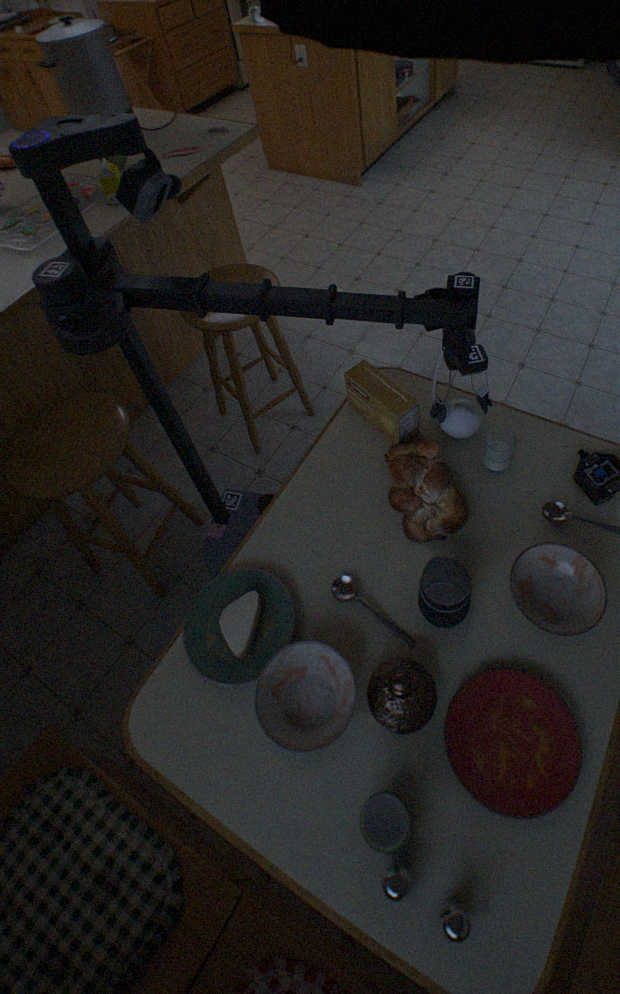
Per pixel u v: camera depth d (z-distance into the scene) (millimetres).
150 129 2072
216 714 854
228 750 816
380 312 898
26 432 1463
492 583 959
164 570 1810
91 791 1010
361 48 300
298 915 1082
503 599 938
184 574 1794
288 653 865
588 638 879
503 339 2406
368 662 889
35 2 4209
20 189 1870
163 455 2144
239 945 847
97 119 903
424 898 673
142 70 4289
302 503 1109
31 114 4490
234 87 4954
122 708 1522
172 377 2405
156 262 2127
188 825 1222
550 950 622
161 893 888
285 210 3340
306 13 320
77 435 1445
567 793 722
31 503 1937
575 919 951
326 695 849
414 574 985
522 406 2143
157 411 1338
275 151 3615
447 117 4057
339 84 3048
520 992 597
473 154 3614
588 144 3575
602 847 985
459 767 761
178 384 2405
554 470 1104
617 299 2513
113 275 1019
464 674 862
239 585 989
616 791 1047
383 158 3691
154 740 833
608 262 2705
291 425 2188
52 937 845
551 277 2666
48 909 873
